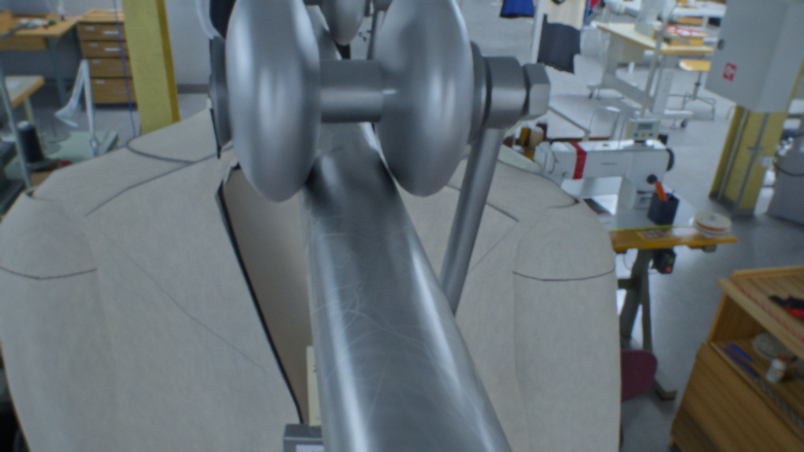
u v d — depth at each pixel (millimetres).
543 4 5623
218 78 128
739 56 3811
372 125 438
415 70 127
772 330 1803
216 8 2594
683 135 5739
